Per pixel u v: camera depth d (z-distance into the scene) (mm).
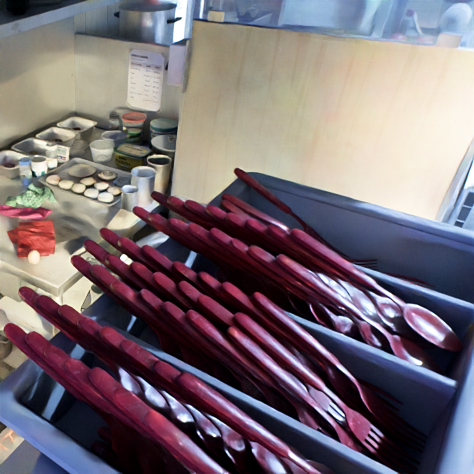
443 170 1399
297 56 1485
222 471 353
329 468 395
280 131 1623
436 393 438
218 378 465
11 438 1239
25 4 1866
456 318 513
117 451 406
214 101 1710
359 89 1429
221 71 1645
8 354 2415
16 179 2300
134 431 407
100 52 2528
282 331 477
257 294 487
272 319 483
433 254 610
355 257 666
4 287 1891
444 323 500
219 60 1632
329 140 1545
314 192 675
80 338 461
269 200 686
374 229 640
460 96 1297
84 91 2708
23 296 488
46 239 1880
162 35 2579
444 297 512
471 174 2183
